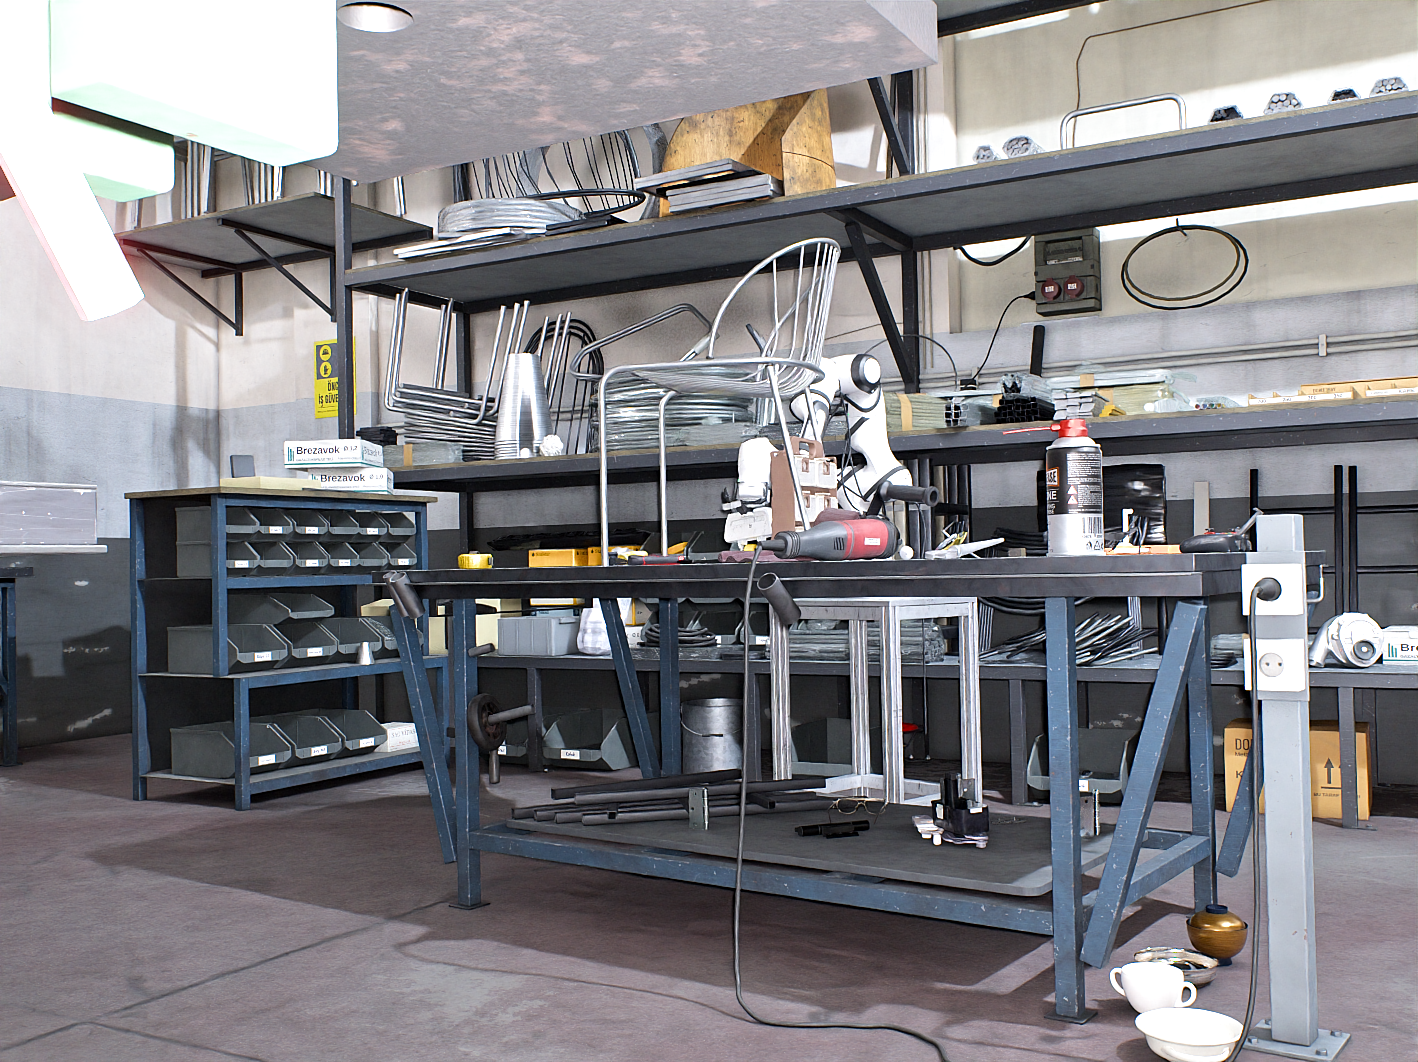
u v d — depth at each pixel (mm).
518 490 6539
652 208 5839
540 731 5394
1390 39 4840
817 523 2872
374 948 2906
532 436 5525
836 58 488
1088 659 4328
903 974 2644
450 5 435
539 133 565
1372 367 4726
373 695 6905
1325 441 4742
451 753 5966
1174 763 5041
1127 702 5126
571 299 6362
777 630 4007
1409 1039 2235
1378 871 3408
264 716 5250
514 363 5575
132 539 4911
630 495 6225
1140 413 4615
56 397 6707
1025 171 4465
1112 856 2322
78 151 370
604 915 3140
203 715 5172
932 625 4637
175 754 4871
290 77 351
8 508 849
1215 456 4978
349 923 3117
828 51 481
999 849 2828
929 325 5523
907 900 2551
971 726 3926
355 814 4516
